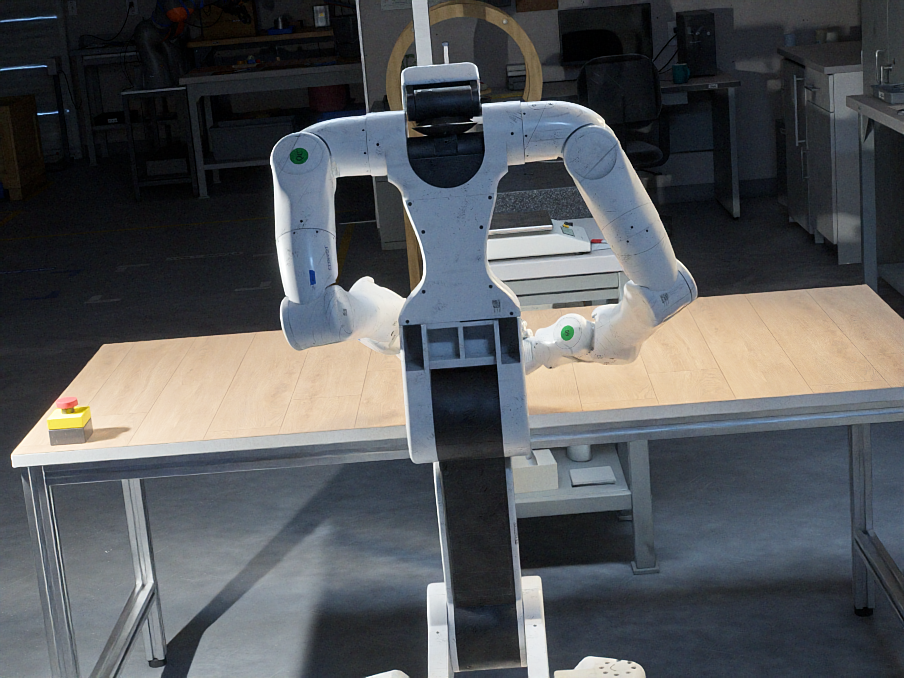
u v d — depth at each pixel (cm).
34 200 1174.7
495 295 271.3
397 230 892.1
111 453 315.6
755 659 387.1
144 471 317.5
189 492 536.0
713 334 357.8
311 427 316.8
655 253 270.6
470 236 270.1
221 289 832.9
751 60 937.4
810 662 383.3
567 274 417.9
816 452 522.7
